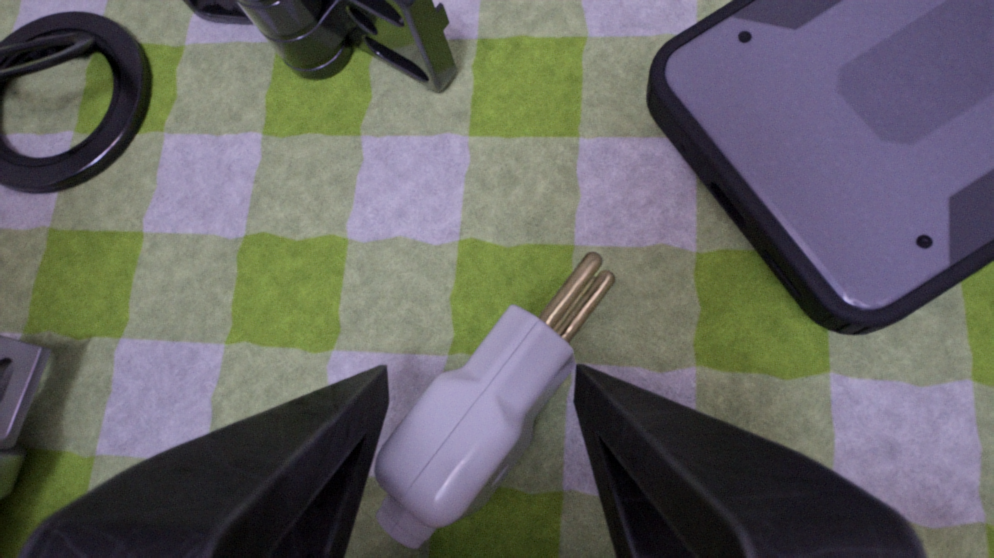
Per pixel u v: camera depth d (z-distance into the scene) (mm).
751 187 150
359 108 183
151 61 196
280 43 169
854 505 75
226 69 191
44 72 200
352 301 168
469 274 166
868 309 140
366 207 175
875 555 69
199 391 168
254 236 177
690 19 176
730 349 153
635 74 174
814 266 143
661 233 163
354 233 173
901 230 142
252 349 169
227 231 178
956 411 144
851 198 145
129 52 192
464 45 183
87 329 176
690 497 83
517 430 123
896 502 141
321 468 101
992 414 143
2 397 174
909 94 150
